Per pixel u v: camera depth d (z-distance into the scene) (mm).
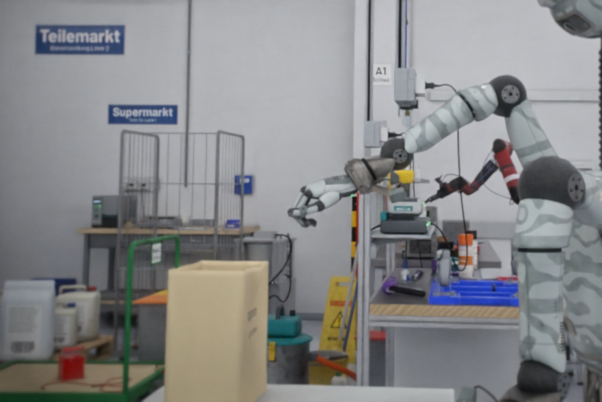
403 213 3332
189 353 1662
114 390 4807
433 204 8793
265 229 8903
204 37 9067
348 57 8944
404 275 3868
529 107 1534
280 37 9009
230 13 9062
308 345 4985
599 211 1053
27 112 9157
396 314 3206
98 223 8412
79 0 9187
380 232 3421
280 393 1834
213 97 9023
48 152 9116
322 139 8915
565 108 8753
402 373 4031
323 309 8813
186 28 9087
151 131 9050
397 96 3861
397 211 3331
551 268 983
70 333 6481
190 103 9037
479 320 3182
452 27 8884
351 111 8910
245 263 1867
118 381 5021
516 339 4002
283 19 9017
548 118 8759
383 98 8440
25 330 6050
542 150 1525
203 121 9016
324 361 4995
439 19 8898
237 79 9016
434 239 5123
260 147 8957
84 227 9042
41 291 6110
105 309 8254
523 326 993
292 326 4912
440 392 1856
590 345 1307
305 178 8904
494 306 3181
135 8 9139
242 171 7108
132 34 9125
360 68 8474
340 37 8963
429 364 4024
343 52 8951
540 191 998
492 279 4050
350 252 8826
